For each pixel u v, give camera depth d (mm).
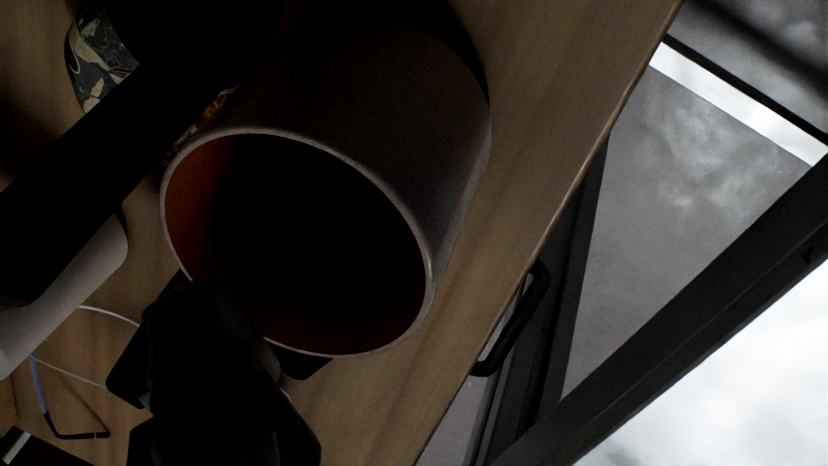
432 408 361
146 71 143
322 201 280
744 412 279
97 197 114
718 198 1222
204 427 80
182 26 161
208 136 187
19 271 100
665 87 1132
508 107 250
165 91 131
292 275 251
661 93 1140
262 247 251
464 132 220
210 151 228
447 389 349
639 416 296
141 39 248
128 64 247
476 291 305
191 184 221
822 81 1056
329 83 196
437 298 314
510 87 245
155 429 82
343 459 411
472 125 226
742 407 277
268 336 231
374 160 182
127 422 457
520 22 231
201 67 139
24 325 289
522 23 231
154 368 91
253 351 99
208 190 233
